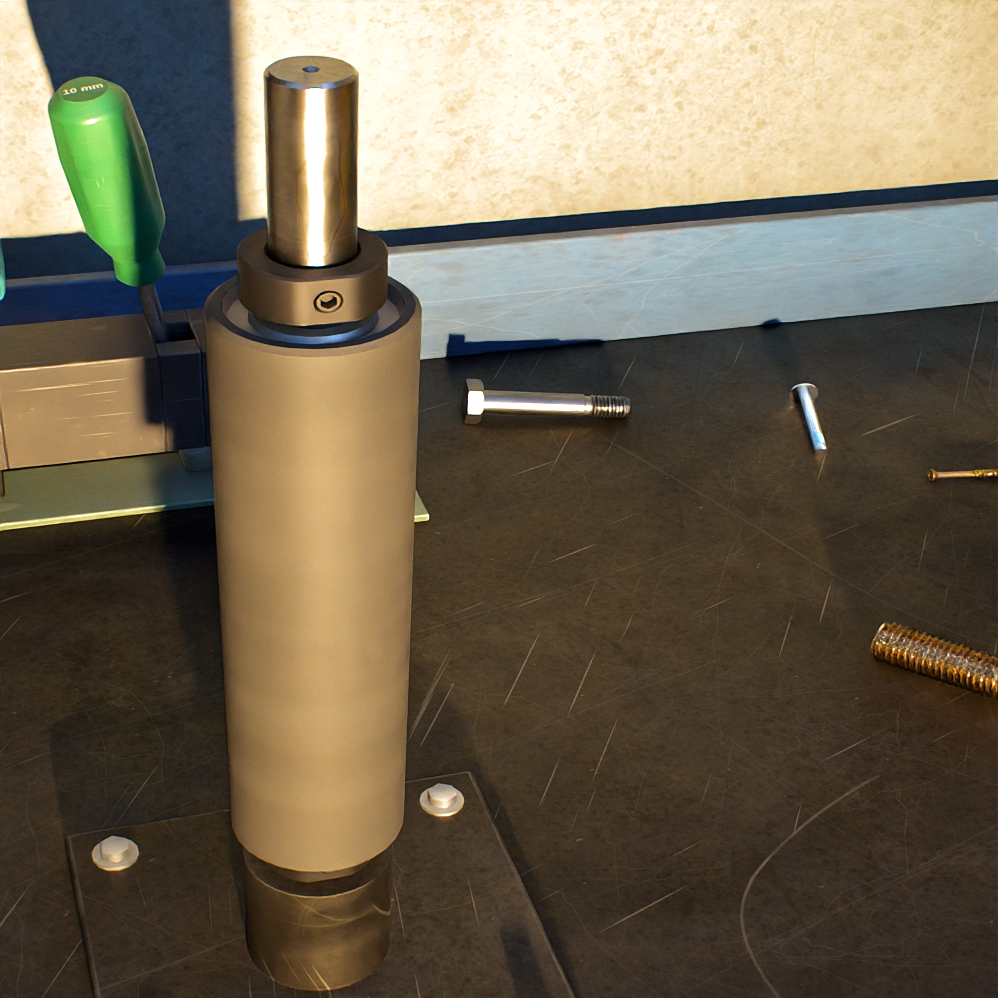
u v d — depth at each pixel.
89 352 0.766
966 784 0.687
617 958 0.609
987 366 0.958
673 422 0.898
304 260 0.424
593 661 0.740
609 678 0.731
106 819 0.654
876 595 0.785
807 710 0.720
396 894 0.616
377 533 0.465
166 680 0.719
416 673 0.729
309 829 0.528
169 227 0.886
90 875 0.618
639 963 0.608
